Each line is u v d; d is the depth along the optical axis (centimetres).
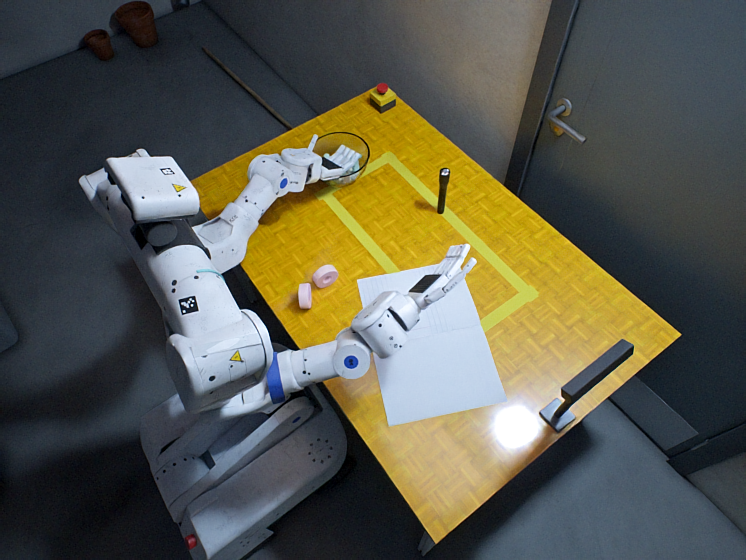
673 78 110.0
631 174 132.5
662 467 185.9
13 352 223.2
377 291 139.6
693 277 133.7
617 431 193.3
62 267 246.4
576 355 127.4
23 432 204.0
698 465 172.2
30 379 216.0
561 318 133.1
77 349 222.5
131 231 84.5
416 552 174.9
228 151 283.9
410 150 168.4
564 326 131.8
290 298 140.1
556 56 130.4
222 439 168.2
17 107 312.0
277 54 299.2
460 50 161.8
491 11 142.3
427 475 113.9
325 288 141.3
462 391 123.6
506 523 178.4
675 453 182.1
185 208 75.7
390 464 115.5
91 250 251.1
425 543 146.6
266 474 154.6
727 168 110.7
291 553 176.5
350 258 146.3
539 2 127.6
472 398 122.6
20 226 261.4
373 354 129.1
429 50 175.2
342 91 251.4
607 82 123.9
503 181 179.6
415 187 159.6
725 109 104.6
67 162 284.8
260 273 145.0
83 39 322.9
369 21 197.2
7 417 207.6
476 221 151.4
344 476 185.3
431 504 110.7
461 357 127.7
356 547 176.6
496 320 133.6
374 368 128.0
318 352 102.2
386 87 173.9
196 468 160.4
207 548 144.7
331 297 139.7
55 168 282.7
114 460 196.3
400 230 150.9
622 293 136.2
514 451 115.8
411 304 102.5
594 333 130.4
